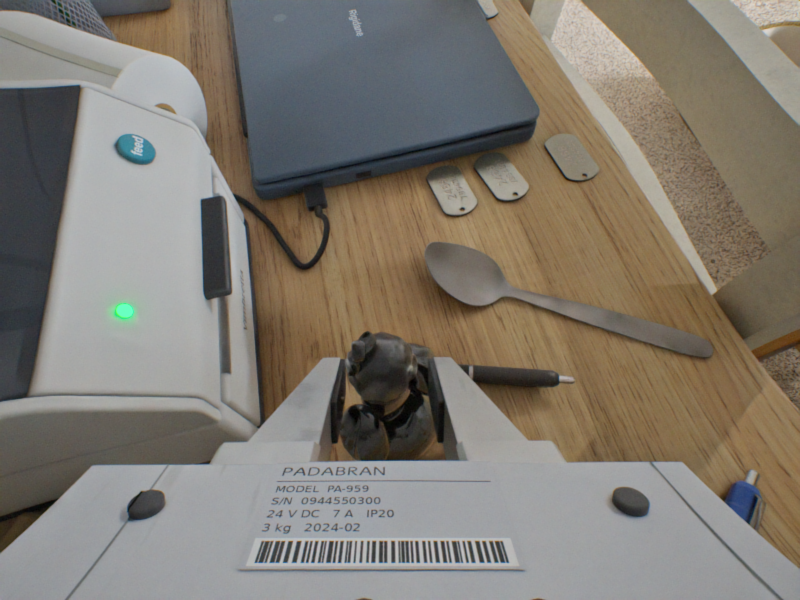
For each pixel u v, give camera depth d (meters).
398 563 0.071
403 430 0.185
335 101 0.369
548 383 0.261
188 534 0.077
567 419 0.262
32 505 0.240
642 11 0.357
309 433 0.121
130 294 0.185
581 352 0.281
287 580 0.068
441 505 0.083
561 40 1.614
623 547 0.074
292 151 0.344
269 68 0.394
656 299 0.295
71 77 0.297
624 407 0.263
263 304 0.311
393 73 0.381
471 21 0.410
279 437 0.119
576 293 0.301
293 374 0.285
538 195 0.343
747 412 0.258
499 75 0.372
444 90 0.367
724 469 0.245
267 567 0.070
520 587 0.067
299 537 0.076
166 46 0.463
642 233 0.321
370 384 0.137
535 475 0.091
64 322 0.164
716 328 0.283
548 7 0.466
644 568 0.070
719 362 0.273
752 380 0.267
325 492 0.086
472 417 0.129
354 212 0.346
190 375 0.183
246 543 0.075
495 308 0.299
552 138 0.366
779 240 0.273
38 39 0.310
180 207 0.222
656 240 0.317
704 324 0.285
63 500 0.085
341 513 0.081
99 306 0.175
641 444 0.253
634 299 0.296
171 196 0.222
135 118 0.234
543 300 0.298
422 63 0.385
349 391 0.277
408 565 0.070
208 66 0.443
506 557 0.072
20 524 0.238
